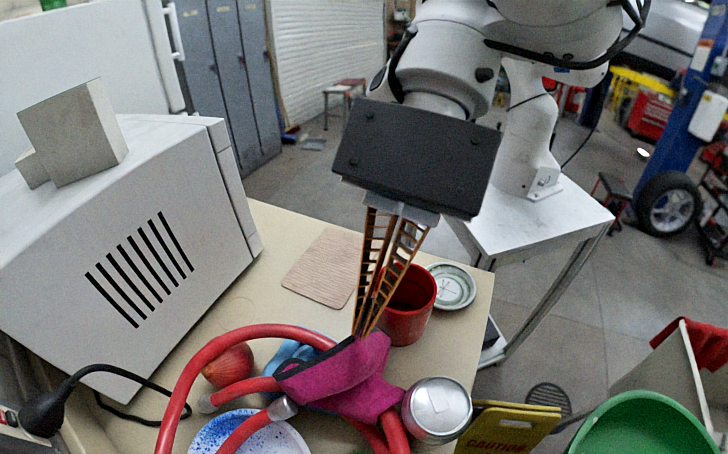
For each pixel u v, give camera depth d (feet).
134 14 1.454
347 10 11.741
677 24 4.479
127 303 0.837
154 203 0.886
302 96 11.069
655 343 1.539
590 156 10.088
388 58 18.073
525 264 5.453
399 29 18.504
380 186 0.655
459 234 1.880
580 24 0.404
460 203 0.594
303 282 1.491
